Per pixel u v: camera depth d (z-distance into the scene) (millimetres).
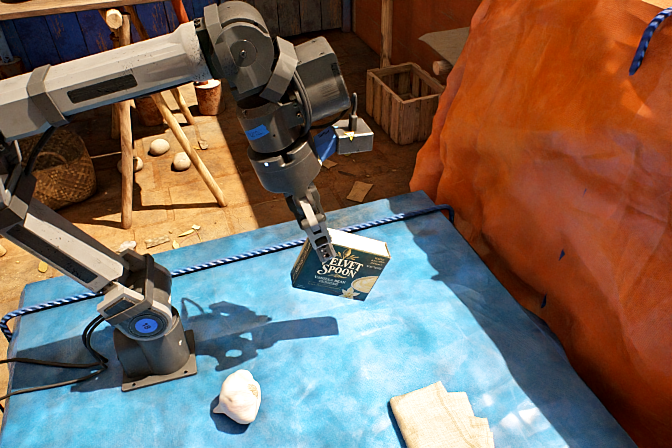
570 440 658
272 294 859
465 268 896
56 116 488
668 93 616
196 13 3634
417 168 1171
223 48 476
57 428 687
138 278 680
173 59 483
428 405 685
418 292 855
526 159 845
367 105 2980
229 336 795
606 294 756
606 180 716
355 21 3929
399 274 888
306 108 533
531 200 867
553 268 865
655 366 678
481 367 743
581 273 800
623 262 730
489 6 906
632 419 751
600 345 776
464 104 967
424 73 2845
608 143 694
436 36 1882
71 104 486
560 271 853
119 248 2152
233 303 846
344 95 541
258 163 570
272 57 493
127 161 2076
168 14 3576
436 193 1186
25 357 775
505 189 927
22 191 550
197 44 481
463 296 846
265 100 539
